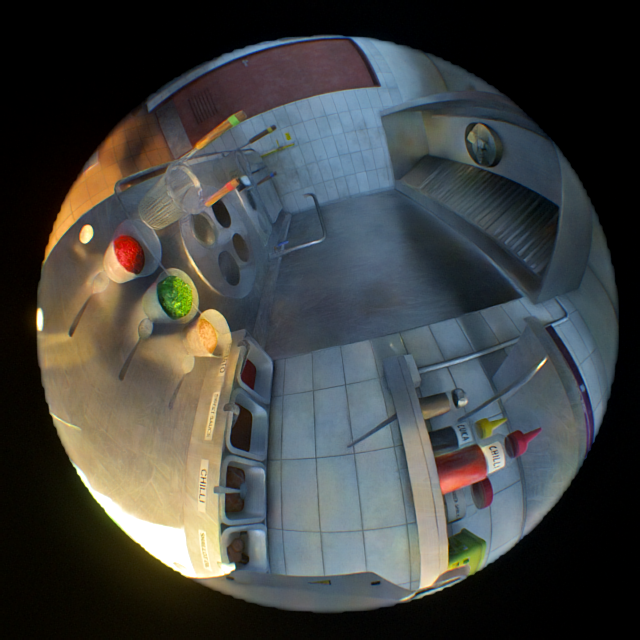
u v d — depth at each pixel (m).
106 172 0.566
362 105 1.116
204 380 0.490
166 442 0.313
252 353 0.629
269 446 0.526
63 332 0.142
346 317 0.770
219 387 0.460
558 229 0.316
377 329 0.693
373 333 0.687
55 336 0.119
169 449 0.312
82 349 0.185
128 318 0.304
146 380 0.319
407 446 0.228
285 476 0.458
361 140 1.371
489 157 0.757
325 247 1.193
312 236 1.362
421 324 0.653
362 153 1.462
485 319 0.588
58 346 0.125
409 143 1.355
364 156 1.483
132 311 0.317
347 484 0.412
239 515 0.330
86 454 0.114
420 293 0.743
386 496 0.369
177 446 0.336
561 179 0.191
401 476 0.391
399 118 1.178
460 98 0.360
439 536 0.135
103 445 0.167
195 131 1.152
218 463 0.330
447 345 0.578
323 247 1.200
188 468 0.329
